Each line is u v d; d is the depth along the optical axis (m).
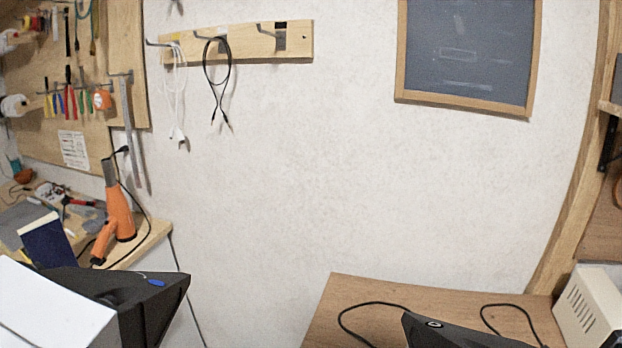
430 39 0.460
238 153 0.682
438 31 0.449
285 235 0.728
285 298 0.821
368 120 0.562
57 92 0.746
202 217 0.800
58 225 0.514
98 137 0.797
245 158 0.681
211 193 0.755
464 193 0.550
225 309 0.943
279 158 0.653
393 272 0.673
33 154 1.038
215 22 0.578
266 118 0.627
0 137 1.038
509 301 0.525
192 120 0.690
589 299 0.351
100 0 0.611
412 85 0.502
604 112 0.355
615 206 0.387
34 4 0.708
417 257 0.638
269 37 0.538
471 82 0.464
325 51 0.537
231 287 0.880
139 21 0.605
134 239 0.755
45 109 0.802
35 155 1.032
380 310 0.554
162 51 0.622
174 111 0.697
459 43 0.445
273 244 0.752
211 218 0.789
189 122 0.695
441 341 0.087
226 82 0.577
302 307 0.814
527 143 0.470
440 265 0.626
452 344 0.080
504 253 0.563
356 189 0.623
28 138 1.012
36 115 0.916
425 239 0.615
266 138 0.645
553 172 0.467
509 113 0.450
